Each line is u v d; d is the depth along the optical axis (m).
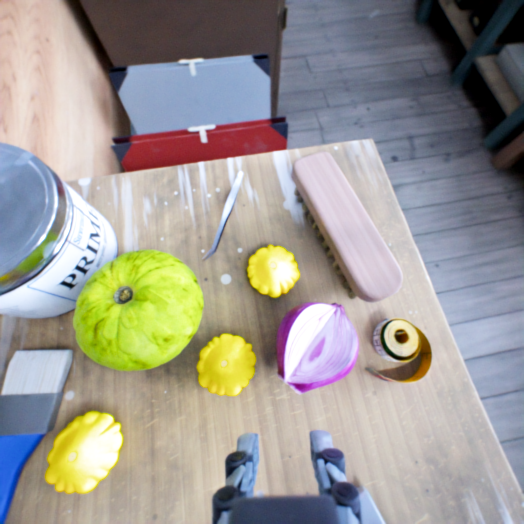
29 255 0.196
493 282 1.274
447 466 0.250
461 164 1.497
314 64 1.708
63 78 0.657
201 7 0.785
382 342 0.273
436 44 1.814
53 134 0.572
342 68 1.707
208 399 0.259
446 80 1.708
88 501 0.231
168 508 0.231
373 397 0.266
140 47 0.844
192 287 0.231
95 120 0.777
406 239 0.325
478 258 1.311
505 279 1.285
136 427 0.249
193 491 0.235
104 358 0.203
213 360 0.245
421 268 0.313
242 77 0.803
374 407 0.263
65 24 0.725
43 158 0.527
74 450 0.217
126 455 0.242
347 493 0.128
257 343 0.278
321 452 0.159
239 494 0.132
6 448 0.233
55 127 0.584
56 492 0.233
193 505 0.232
